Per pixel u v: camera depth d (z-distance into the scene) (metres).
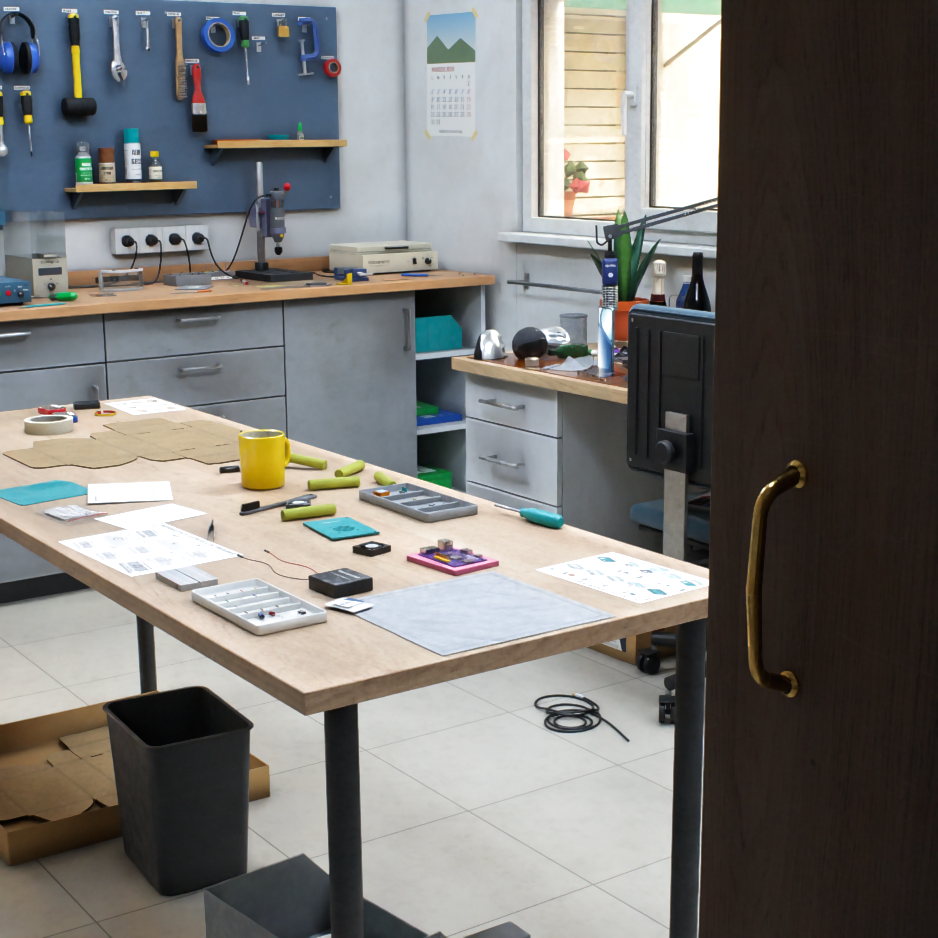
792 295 1.104
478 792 3.252
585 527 4.161
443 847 2.999
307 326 4.975
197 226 5.253
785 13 1.074
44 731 3.516
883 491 1.058
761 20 1.093
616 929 2.678
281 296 4.856
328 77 5.457
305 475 2.790
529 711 3.711
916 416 1.027
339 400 5.091
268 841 3.029
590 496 4.153
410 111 5.666
